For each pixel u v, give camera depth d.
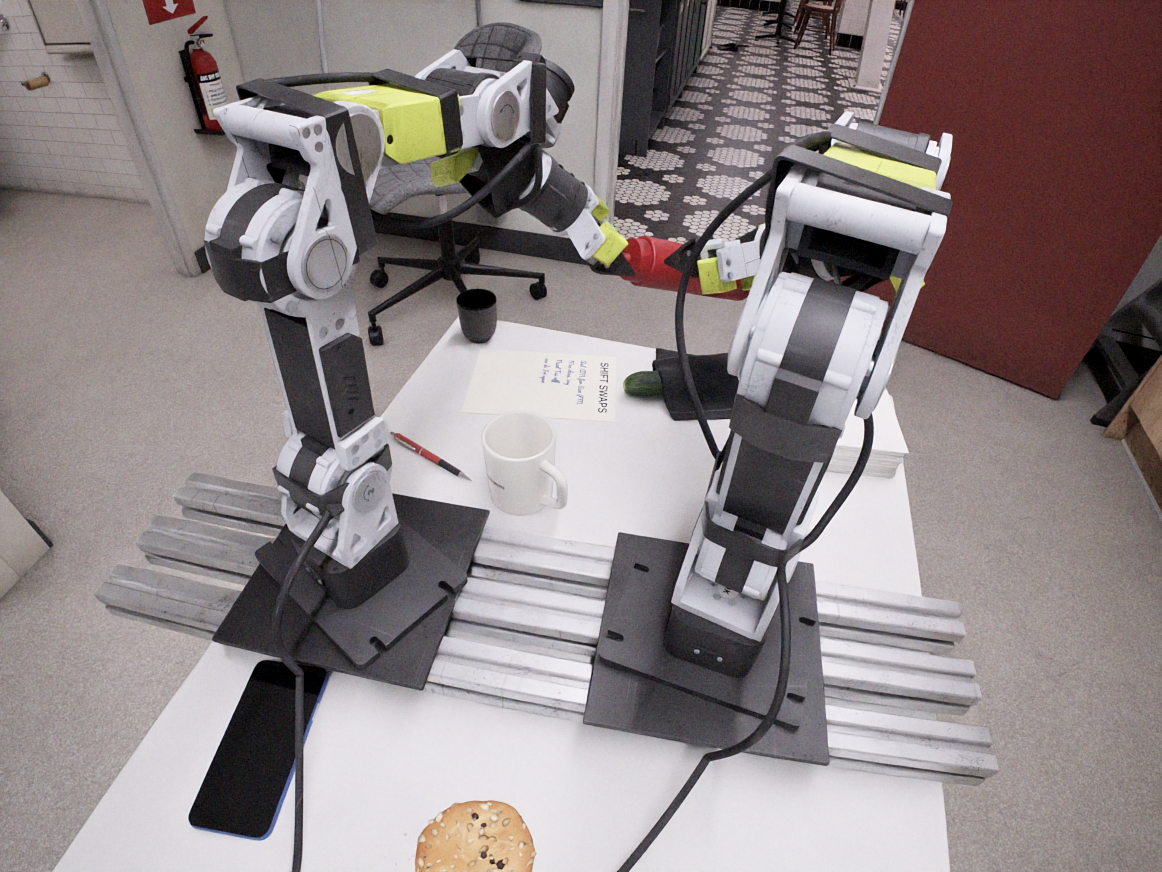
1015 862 1.078
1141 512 1.756
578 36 2.088
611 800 0.503
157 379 2.012
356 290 2.462
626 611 0.572
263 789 0.484
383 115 0.378
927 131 1.916
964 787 1.183
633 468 0.784
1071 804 1.153
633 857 0.449
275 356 0.447
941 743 0.510
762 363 0.304
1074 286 1.905
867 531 0.724
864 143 0.368
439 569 0.597
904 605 0.604
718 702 0.517
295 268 0.360
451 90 0.422
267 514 0.654
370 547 0.537
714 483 0.454
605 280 2.593
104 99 2.694
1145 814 1.132
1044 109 1.693
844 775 0.522
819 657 0.554
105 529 1.554
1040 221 1.865
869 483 0.782
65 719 1.193
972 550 1.631
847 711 0.524
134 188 3.011
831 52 6.806
